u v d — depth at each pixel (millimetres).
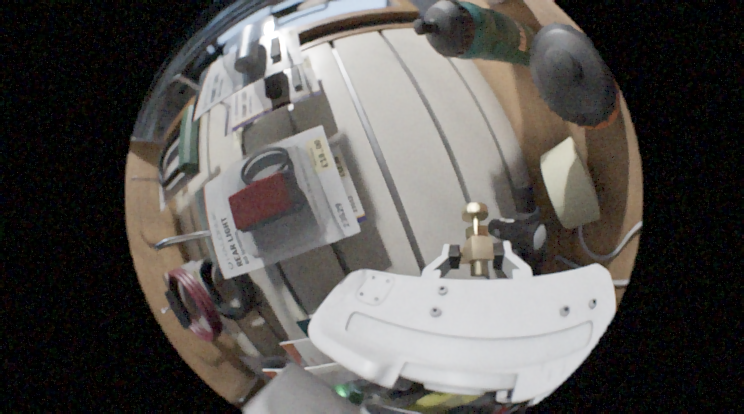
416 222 209
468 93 221
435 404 83
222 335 150
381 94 209
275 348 183
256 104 154
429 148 212
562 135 133
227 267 92
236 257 95
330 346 57
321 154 113
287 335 188
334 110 204
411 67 215
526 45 85
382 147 208
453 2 65
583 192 78
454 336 55
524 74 145
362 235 203
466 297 72
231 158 189
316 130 114
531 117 176
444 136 220
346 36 207
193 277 86
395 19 236
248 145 192
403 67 225
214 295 136
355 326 78
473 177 217
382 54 212
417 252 219
